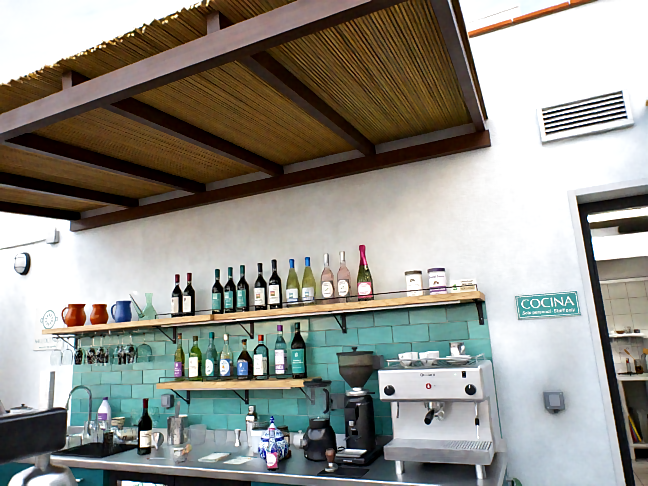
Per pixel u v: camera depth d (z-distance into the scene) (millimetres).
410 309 2547
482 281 2427
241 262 3072
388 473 1999
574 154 2342
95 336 3454
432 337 2475
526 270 2348
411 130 2607
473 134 2522
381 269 2665
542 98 2448
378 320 2611
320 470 2104
